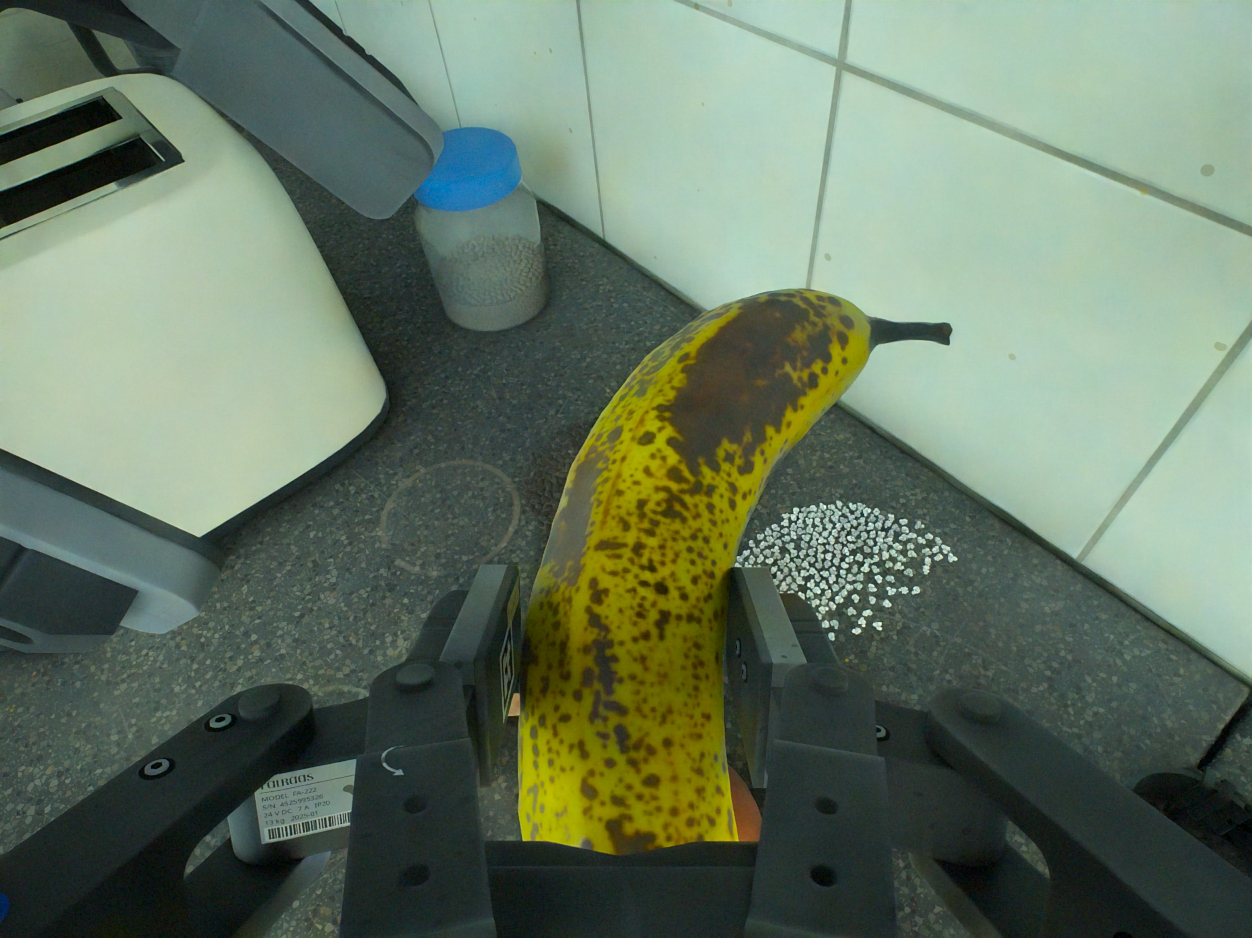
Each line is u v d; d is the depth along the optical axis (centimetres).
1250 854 32.2
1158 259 29.8
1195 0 24.6
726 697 38.4
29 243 32.4
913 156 35.6
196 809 8.3
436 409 51.4
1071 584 41.1
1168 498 35.3
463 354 54.5
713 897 7.4
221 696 39.9
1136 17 26.0
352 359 45.5
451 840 7.2
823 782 8.0
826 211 41.6
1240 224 27.1
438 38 63.6
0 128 38.4
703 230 50.7
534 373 53.0
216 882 9.7
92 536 7.8
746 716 12.8
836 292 44.4
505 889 7.4
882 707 11.0
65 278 32.7
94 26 11.6
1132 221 29.8
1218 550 34.8
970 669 38.6
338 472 48.6
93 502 7.9
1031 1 28.2
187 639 42.0
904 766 10.0
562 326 55.7
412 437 50.0
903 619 40.4
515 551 44.3
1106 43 27.1
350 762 9.9
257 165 37.3
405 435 50.2
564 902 7.3
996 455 42.0
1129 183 29.1
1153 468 35.1
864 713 10.0
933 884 10.3
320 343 42.9
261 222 37.4
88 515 7.9
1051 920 8.4
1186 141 26.9
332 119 12.4
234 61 11.8
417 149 12.6
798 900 6.6
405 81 73.2
